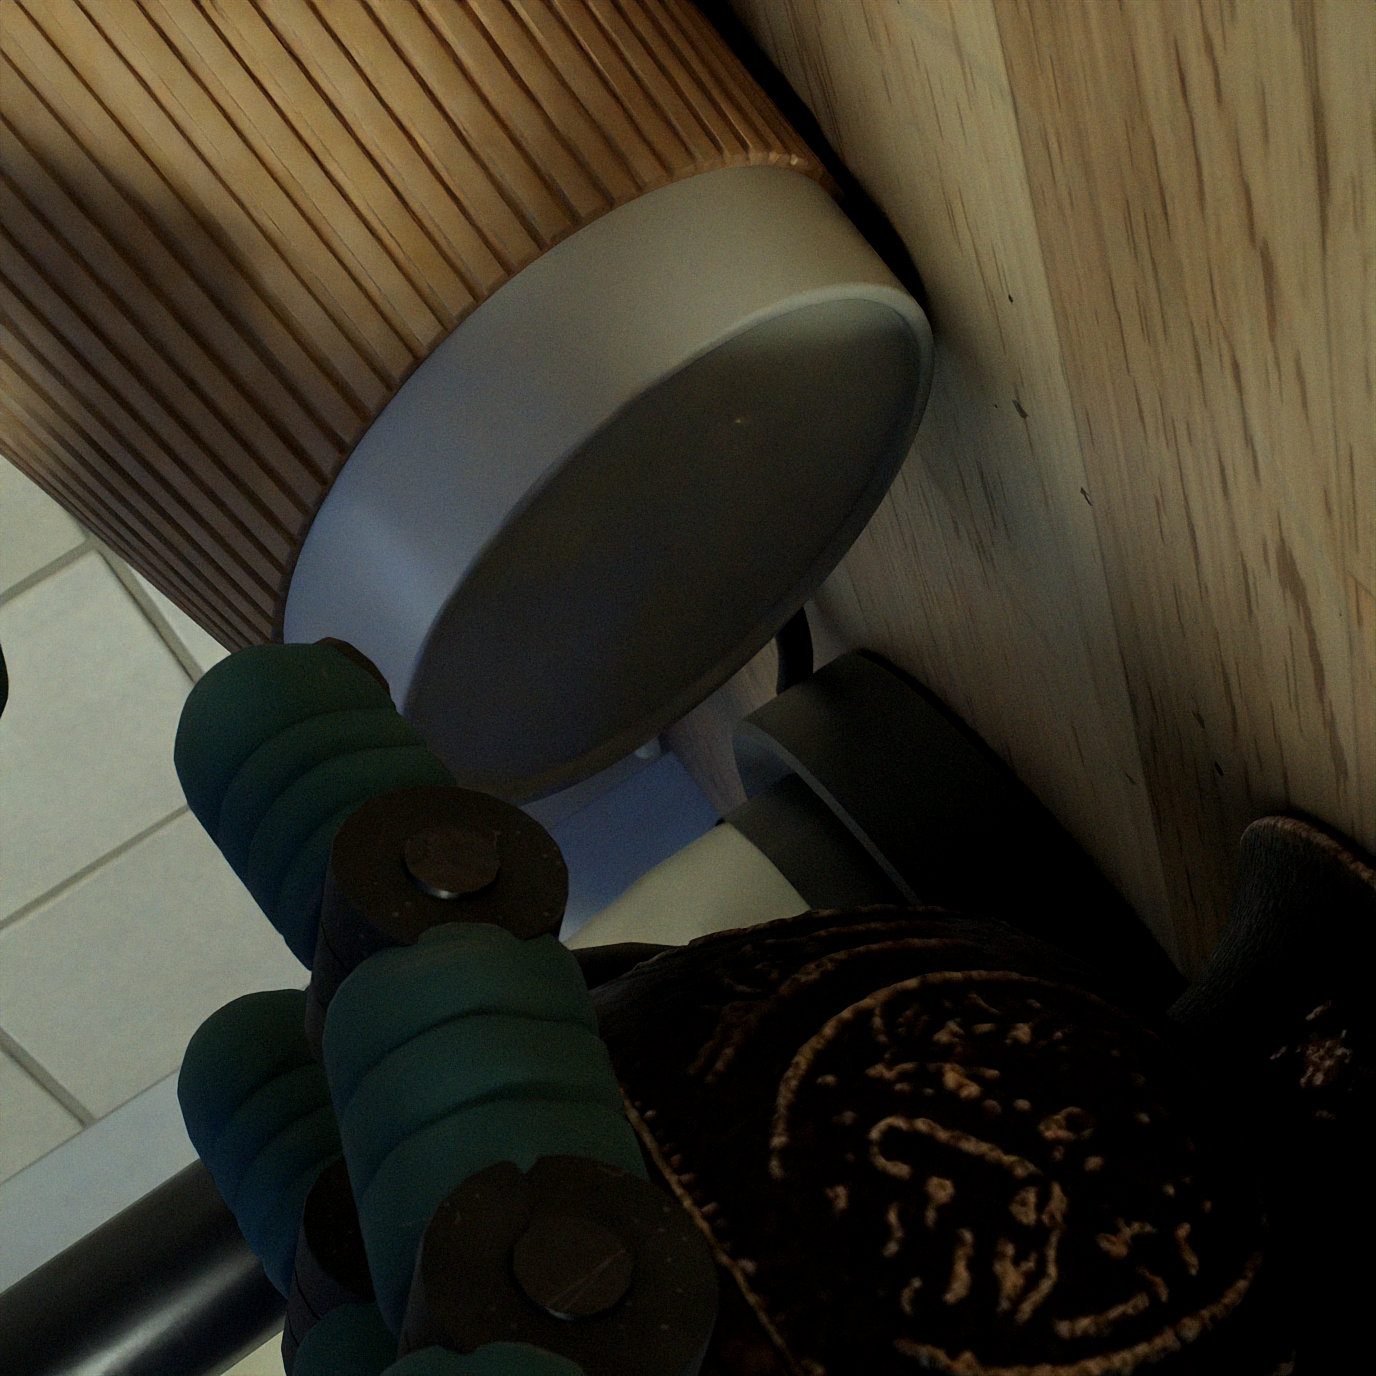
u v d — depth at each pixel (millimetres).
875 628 403
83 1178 822
